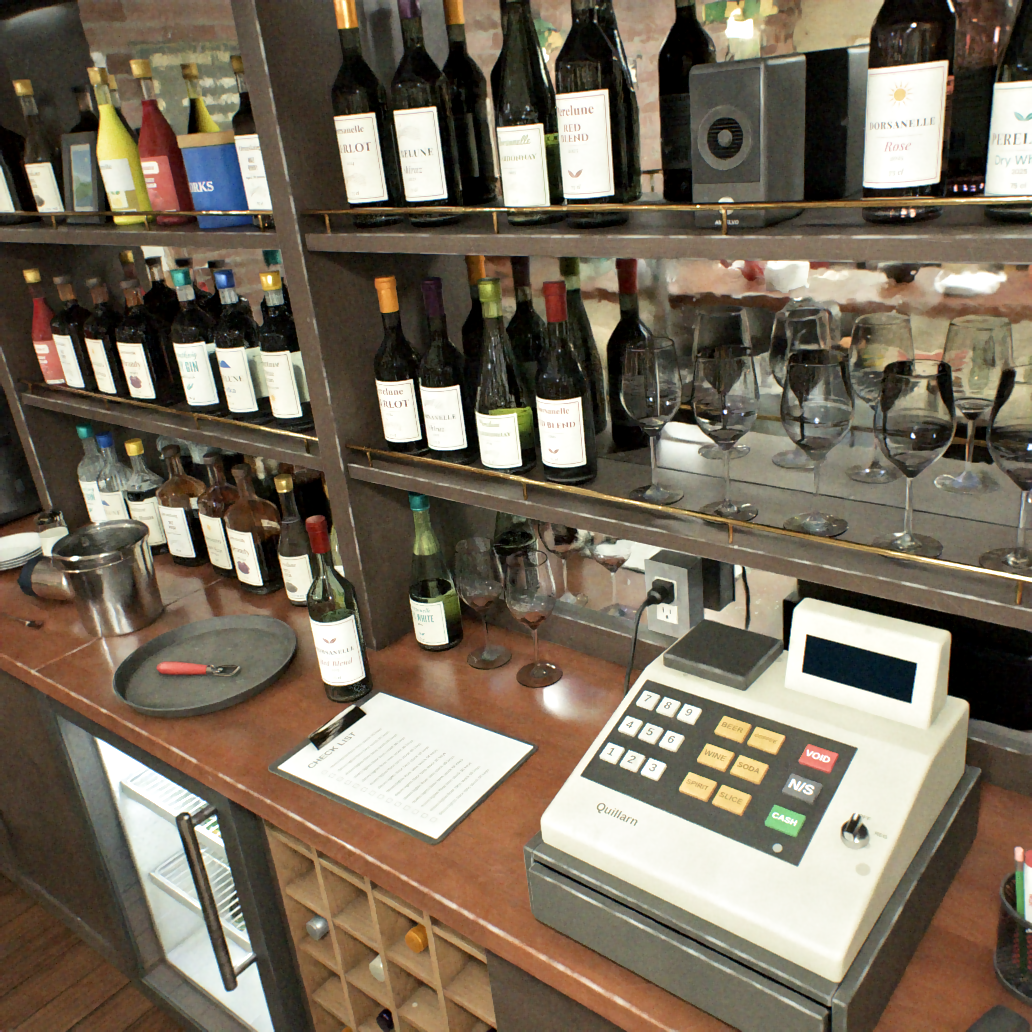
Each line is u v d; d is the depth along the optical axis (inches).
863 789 38.96
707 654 46.26
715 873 38.03
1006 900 39.17
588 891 40.57
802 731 41.76
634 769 42.55
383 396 59.74
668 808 40.76
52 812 83.40
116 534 75.74
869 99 37.46
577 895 40.56
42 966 93.42
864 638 41.92
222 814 59.55
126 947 81.51
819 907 35.89
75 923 90.22
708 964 36.97
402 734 57.40
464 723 57.76
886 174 37.62
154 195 67.06
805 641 43.55
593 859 40.95
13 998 90.39
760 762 41.01
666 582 54.40
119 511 86.89
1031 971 39.07
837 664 42.76
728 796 40.20
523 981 45.98
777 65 38.85
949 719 41.25
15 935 97.38
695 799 40.72
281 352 65.90
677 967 38.18
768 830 38.72
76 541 74.35
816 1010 34.59
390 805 51.75
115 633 72.52
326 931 62.24
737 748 42.04
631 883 39.96
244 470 73.50
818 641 43.17
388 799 52.20
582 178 45.01
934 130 36.69
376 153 53.66
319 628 59.29
